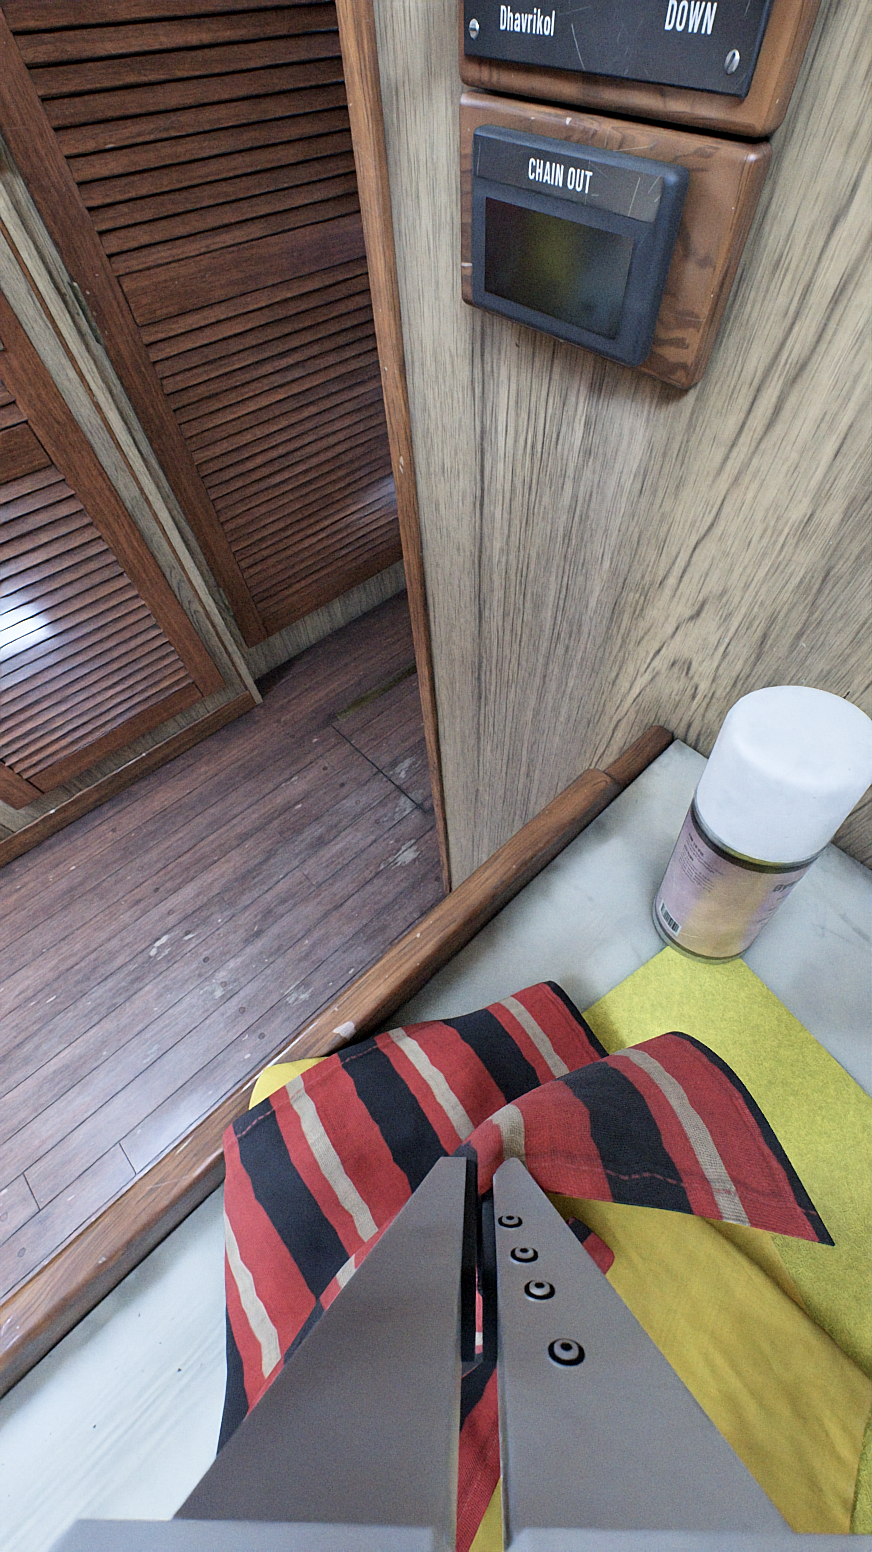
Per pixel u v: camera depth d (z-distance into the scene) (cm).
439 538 43.4
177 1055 104.3
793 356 20.5
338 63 86.5
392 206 28.6
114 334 87.0
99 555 98.8
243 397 105.6
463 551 42.2
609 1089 13.8
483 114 21.7
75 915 118.7
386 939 115.8
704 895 24.4
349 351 114.8
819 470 22.1
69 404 83.7
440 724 66.0
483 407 32.4
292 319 104.0
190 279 89.4
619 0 16.8
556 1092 13.4
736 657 30.3
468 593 45.1
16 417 79.4
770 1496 18.8
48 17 65.5
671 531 28.5
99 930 116.9
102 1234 20.8
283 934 116.4
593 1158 11.3
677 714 36.3
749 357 21.5
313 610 150.9
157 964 113.2
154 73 73.7
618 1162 11.4
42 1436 20.5
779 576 25.9
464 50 20.6
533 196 21.1
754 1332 21.0
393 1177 21.5
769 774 18.0
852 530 22.6
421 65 23.6
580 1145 11.5
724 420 23.5
